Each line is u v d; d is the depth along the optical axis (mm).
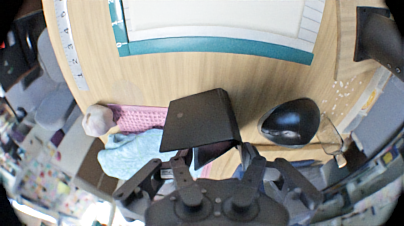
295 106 162
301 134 149
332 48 112
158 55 141
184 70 154
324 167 1145
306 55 117
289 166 90
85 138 1271
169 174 112
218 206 64
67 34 104
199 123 132
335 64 124
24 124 1214
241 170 271
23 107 1523
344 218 749
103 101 190
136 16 102
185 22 110
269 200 63
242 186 68
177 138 126
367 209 508
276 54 122
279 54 122
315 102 174
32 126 1243
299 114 154
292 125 155
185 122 139
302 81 152
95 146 1323
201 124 130
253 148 140
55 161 944
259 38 116
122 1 89
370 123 574
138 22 107
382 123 447
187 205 57
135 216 62
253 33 113
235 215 56
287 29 105
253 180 75
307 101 163
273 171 100
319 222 1088
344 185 909
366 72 117
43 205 1116
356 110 162
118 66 148
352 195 858
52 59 488
